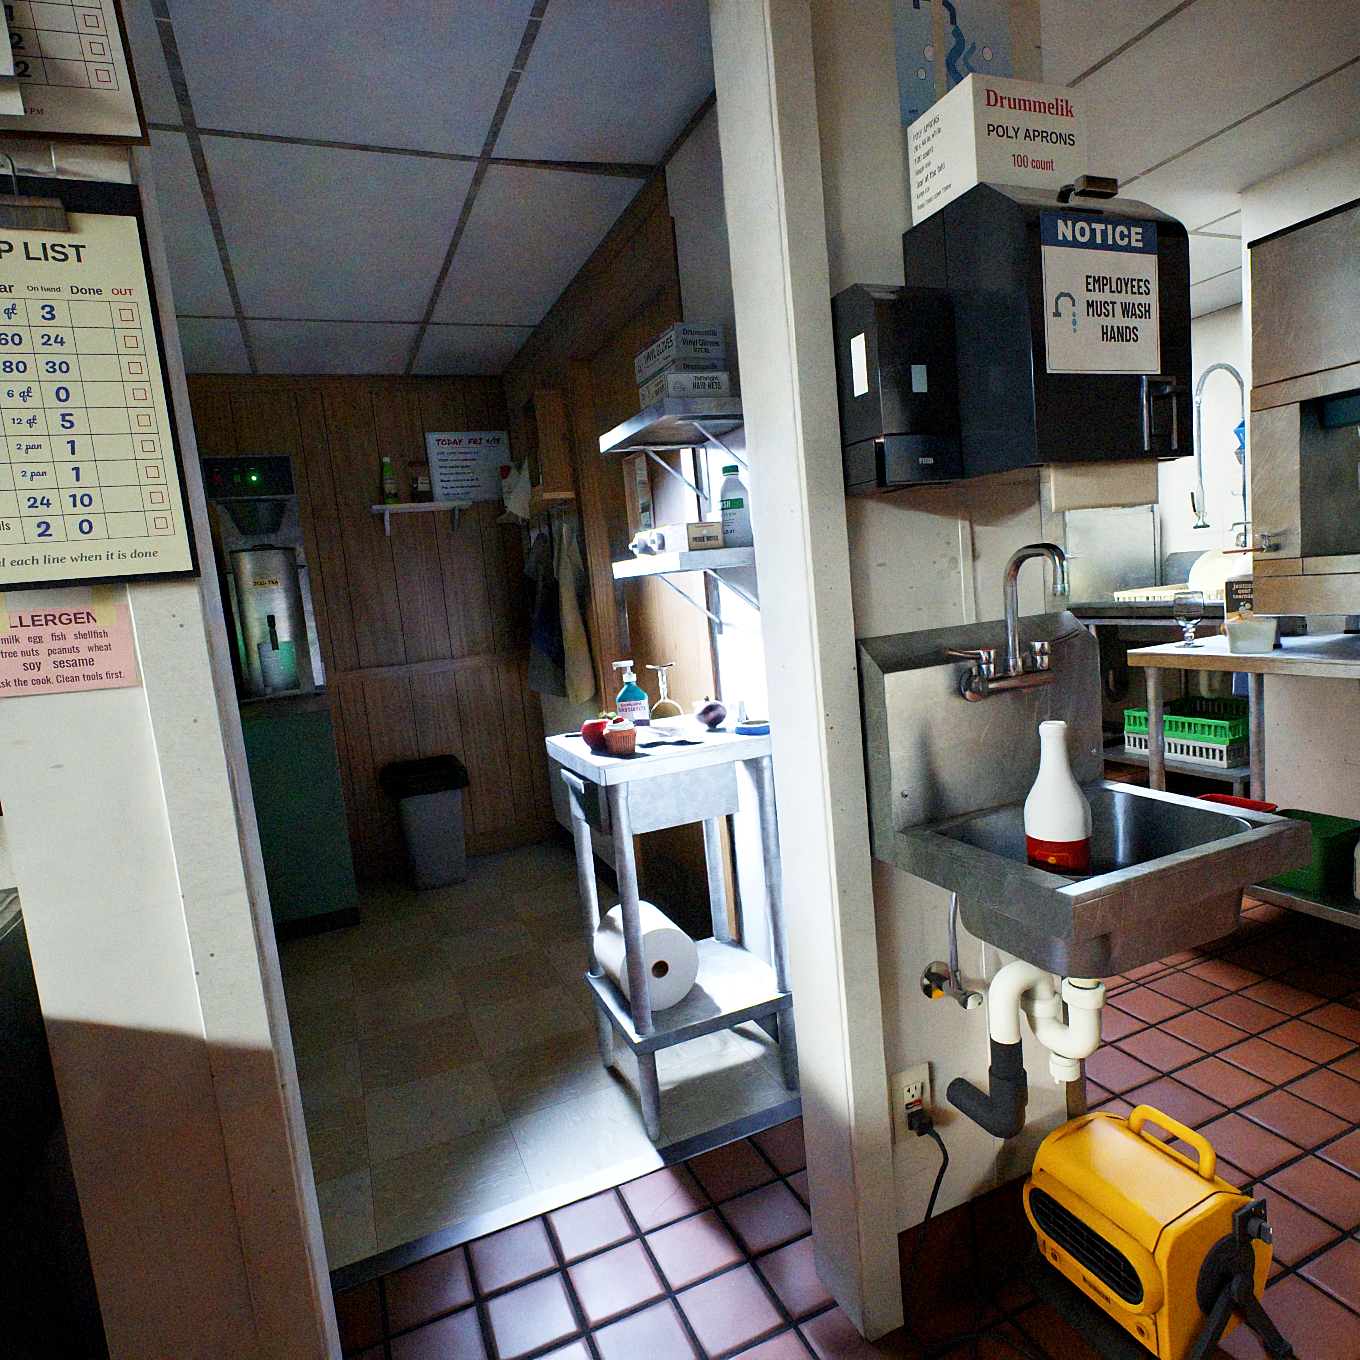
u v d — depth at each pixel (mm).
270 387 3590
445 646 3962
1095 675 1343
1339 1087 1828
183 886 911
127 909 902
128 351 850
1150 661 2472
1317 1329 1285
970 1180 1408
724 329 1959
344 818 3201
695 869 2778
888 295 1109
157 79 1605
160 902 914
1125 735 4068
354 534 3772
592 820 1890
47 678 858
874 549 1242
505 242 2484
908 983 1326
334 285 2670
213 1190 955
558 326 3090
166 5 1417
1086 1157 1330
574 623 3182
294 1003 2705
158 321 860
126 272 846
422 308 2971
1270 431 2208
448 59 1625
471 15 1510
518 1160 1847
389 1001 2656
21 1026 1057
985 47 1253
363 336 3202
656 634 2815
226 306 2779
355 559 3781
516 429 3895
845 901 1253
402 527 3849
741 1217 1621
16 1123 1003
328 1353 1017
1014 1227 1443
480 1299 1490
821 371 1172
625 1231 1614
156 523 869
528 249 2549
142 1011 914
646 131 1991
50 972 879
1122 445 1106
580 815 1982
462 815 3700
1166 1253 1167
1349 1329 1280
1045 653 1239
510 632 4077
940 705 1226
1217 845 1033
